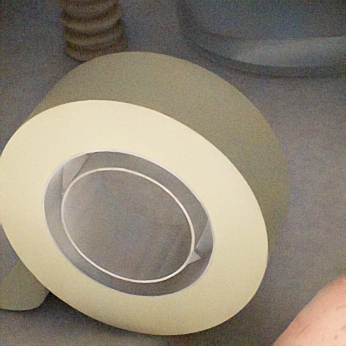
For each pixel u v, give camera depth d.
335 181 0.234
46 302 0.208
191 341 0.194
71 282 0.194
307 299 0.201
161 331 0.195
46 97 0.180
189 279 0.187
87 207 0.194
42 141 0.174
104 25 0.292
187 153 0.166
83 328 0.200
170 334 0.194
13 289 0.211
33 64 0.302
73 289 0.195
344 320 0.115
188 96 0.168
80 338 0.197
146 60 0.175
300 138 0.252
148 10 0.327
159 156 0.168
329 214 0.224
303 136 0.252
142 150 0.168
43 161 0.177
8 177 0.182
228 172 0.165
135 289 0.192
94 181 0.197
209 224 0.186
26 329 0.201
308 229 0.220
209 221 0.173
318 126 0.256
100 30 0.294
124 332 0.198
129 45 0.306
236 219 0.171
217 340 0.193
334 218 0.222
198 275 0.184
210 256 0.185
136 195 0.237
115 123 0.166
